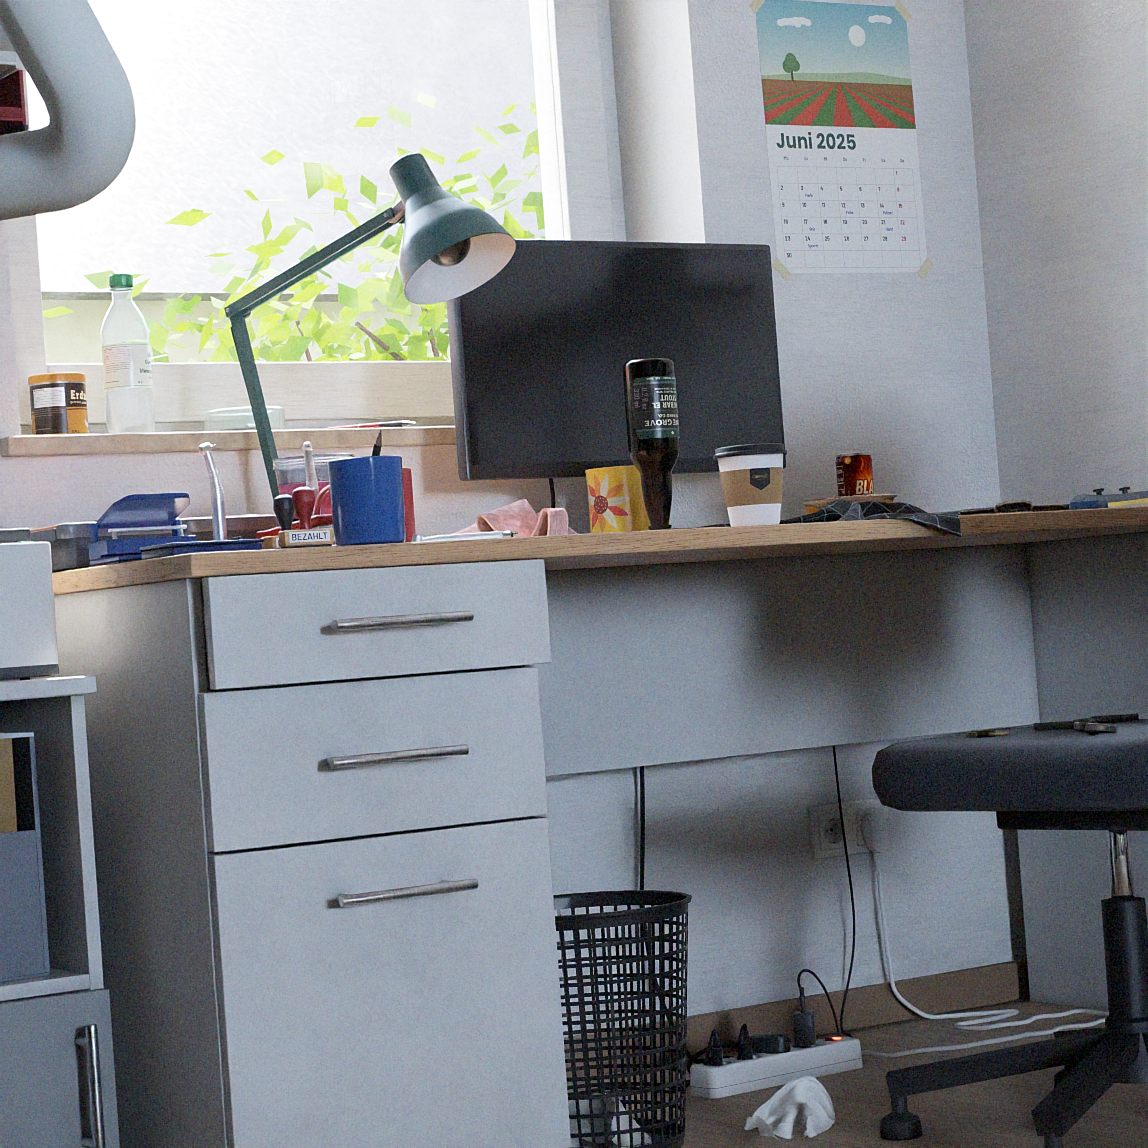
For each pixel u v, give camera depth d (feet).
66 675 10.405
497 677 10.111
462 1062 9.936
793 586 13.146
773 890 13.469
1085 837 13.740
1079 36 13.796
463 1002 9.952
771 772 13.503
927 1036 13.249
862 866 13.786
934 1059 12.569
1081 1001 13.820
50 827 10.084
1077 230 13.873
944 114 14.377
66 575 10.262
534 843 10.159
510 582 10.050
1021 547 13.971
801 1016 12.323
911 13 14.290
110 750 10.103
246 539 9.758
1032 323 14.175
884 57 14.167
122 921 10.087
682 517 13.294
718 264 12.854
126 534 10.523
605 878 12.927
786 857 13.524
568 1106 10.969
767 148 13.710
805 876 13.583
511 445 12.163
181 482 11.834
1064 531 12.012
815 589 13.219
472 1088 9.953
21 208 3.009
